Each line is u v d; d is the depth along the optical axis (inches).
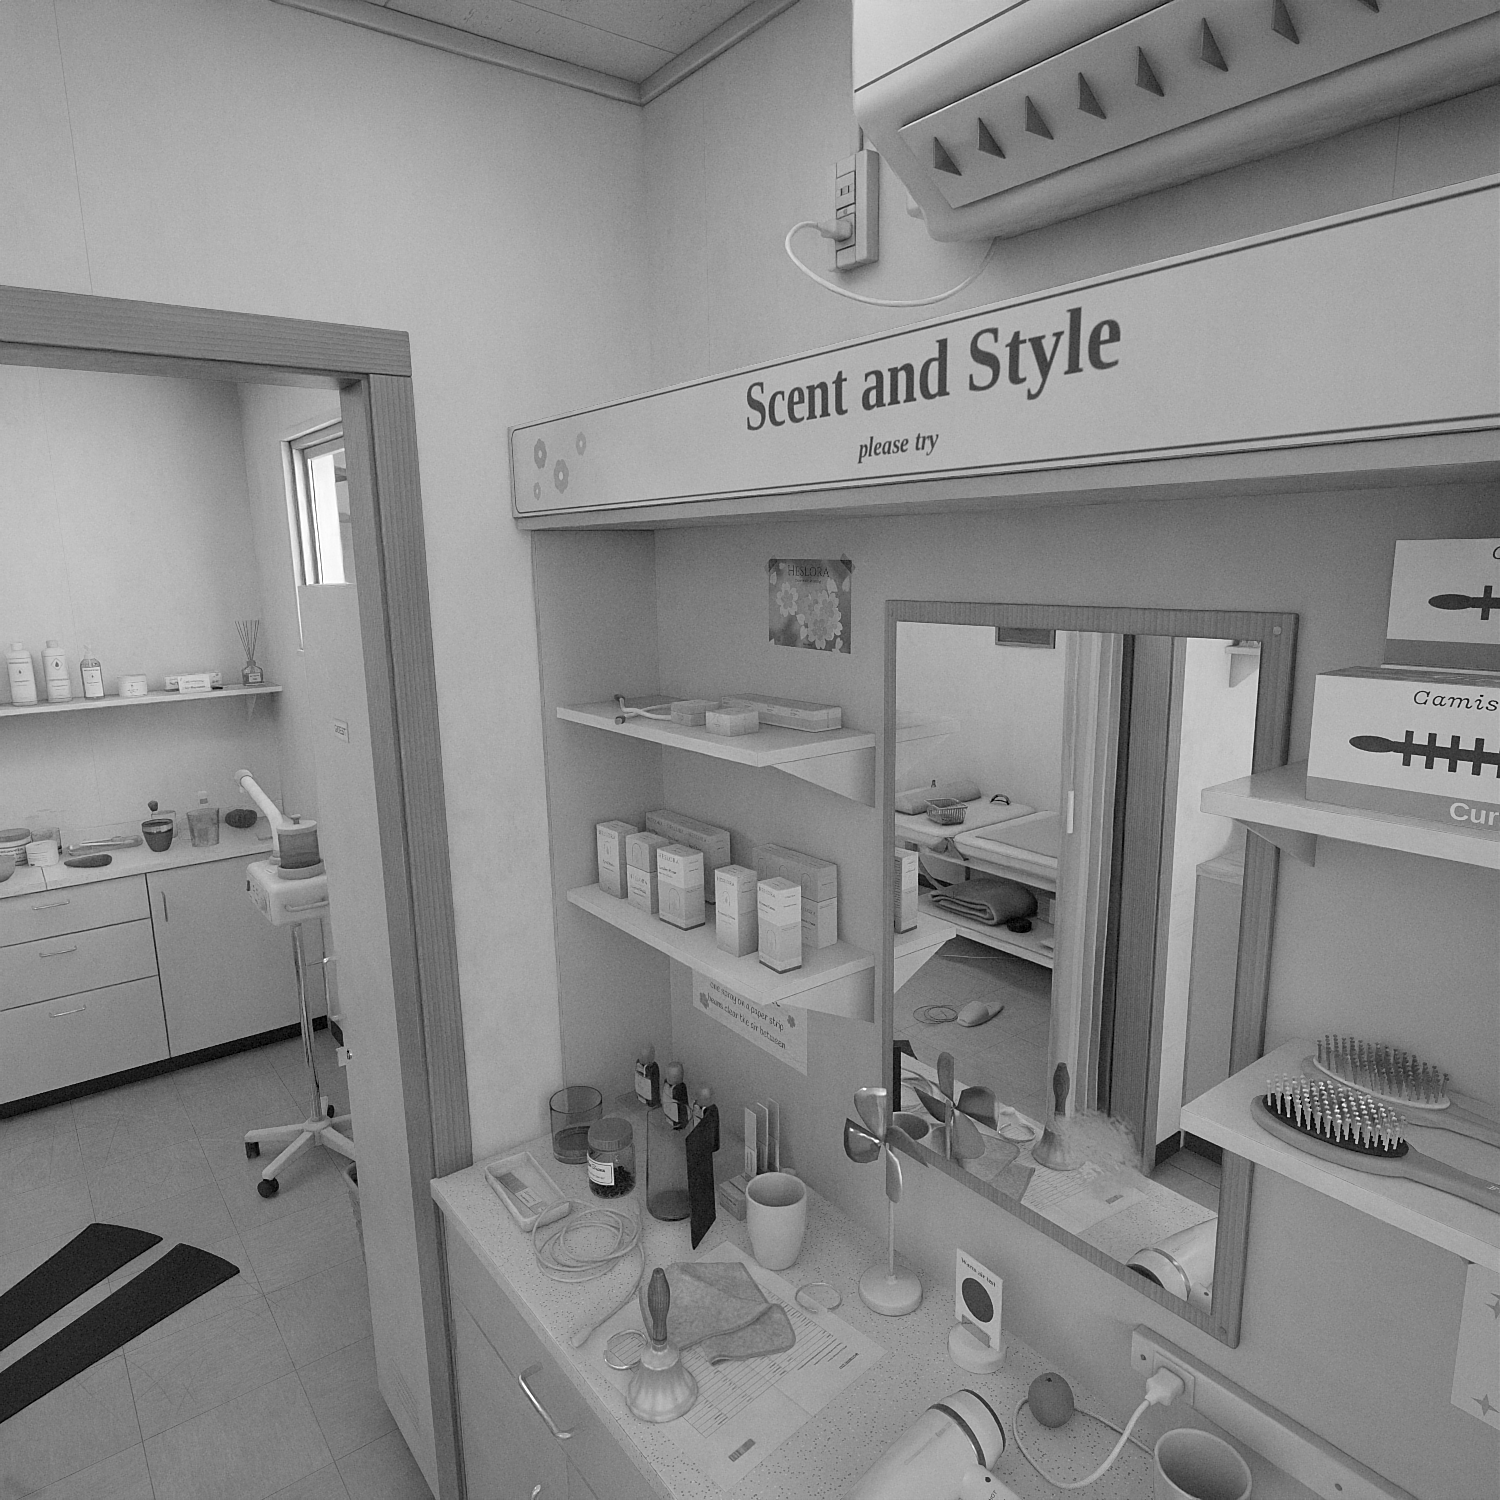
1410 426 22.84
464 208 55.88
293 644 144.25
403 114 53.32
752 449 41.38
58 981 132.64
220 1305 99.07
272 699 158.97
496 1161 64.26
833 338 51.14
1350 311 23.49
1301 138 31.77
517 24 53.64
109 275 46.65
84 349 46.40
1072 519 40.80
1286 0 26.66
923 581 47.54
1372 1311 35.43
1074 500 35.96
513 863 63.17
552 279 59.49
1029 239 41.51
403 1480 79.83
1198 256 26.09
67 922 132.34
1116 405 28.43
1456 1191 27.18
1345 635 33.28
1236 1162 38.27
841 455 37.34
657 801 68.23
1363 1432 36.24
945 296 42.34
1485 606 27.61
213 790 156.47
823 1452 43.03
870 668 51.10
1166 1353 41.55
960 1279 48.44
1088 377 29.00
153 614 148.37
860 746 50.90
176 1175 120.30
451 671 59.06
